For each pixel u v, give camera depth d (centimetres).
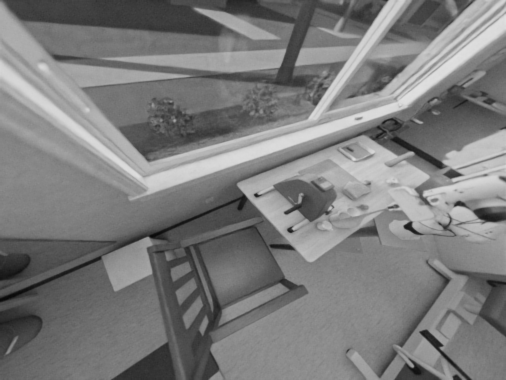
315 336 117.3
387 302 135.4
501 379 116.6
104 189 53.7
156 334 107.9
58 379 92.7
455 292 134.2
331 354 112.9
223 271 95.2
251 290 91.6
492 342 128.6
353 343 117.7
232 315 118.2
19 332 91.5
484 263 135.8
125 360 99.8
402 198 65.5
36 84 29.5
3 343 83.6
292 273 139.0
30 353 96.8
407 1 52.4
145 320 111.0
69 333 103.3
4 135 28.1
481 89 180.2
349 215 86.9
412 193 62.3
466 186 50.3
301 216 92.6
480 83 178.6
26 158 33.2
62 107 34.4
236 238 106.9
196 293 74.6
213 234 86.6
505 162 195.8
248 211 166.8
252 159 83.2
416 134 244.8
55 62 29.3
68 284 116.8
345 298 133.3
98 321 108.0
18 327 92.6
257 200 94.9
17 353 96.2
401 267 153.5
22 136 27.8
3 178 34.7
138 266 94.8
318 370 107.7
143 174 68.4
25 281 95.8
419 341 114.2
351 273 144.9
